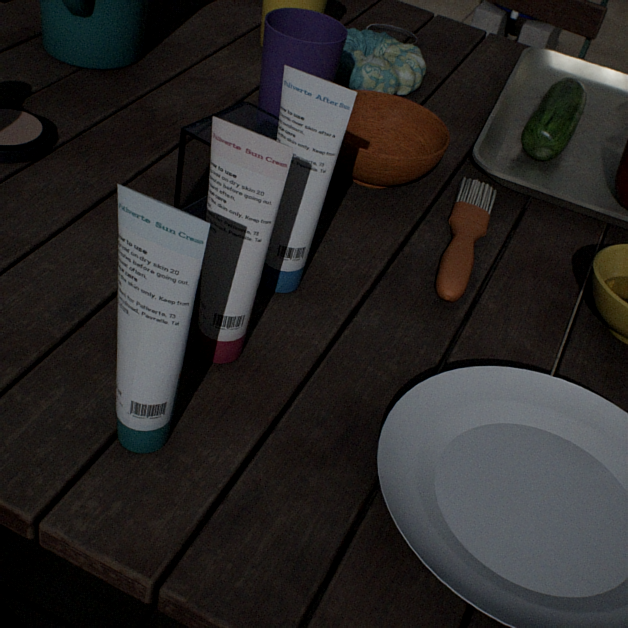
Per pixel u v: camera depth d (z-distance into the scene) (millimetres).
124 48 851
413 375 597
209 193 510
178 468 500
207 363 569
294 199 589
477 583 458
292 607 445
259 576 455
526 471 539
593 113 991
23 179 690
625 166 807
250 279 527
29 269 609
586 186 852
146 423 483
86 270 619
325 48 755
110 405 527
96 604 1222
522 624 440
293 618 440
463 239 705
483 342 639
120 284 444
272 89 787
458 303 670
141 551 454
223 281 528
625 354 659
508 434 561
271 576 457
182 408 535
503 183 812
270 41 763
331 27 803
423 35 1084
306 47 750
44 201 673
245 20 1017
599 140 938
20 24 901
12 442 492
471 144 881
